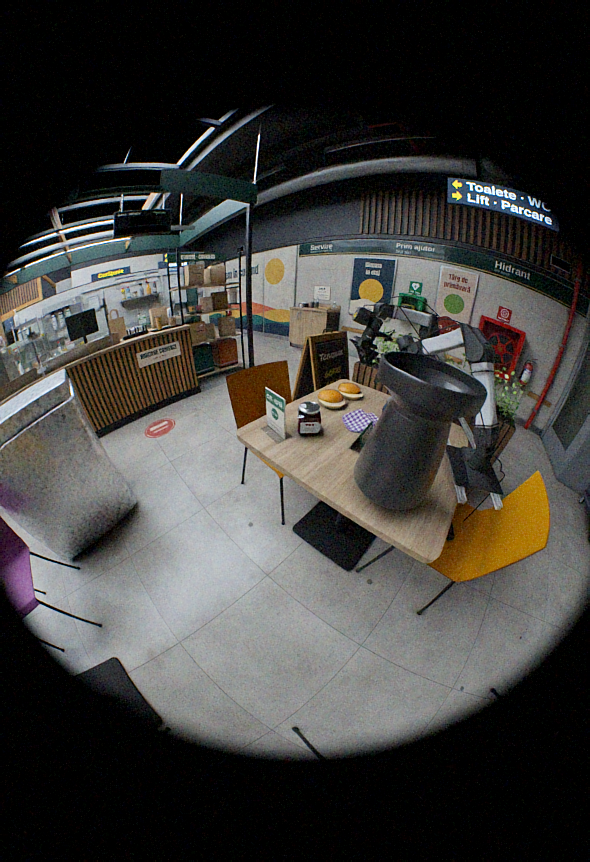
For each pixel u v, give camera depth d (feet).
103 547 2.805
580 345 3.676
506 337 6.389
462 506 2.521
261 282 15.161
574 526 2.693
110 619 1.731
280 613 2.512
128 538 3.141
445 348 1.859
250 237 6.186
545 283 3.796
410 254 7.756
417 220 6.291
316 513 4.081
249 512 4.075
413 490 1.235
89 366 4.448
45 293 8.187
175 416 6.839
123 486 3.383
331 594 2.797
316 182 6.105
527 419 7.331
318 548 3.459
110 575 2.402
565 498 3.647
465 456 1.896
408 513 1.505
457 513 2.447
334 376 5.621
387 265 8.856
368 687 1.427
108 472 2.981
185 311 12.614
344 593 2.804
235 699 1.230
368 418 2.382
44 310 4.803
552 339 4.832
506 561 1.208
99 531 2.831
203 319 24.040
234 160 5.146
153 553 3.030
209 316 22.673
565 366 4.758
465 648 1.585
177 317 7.223
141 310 10.147
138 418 6.652
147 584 2.512
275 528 3.818
